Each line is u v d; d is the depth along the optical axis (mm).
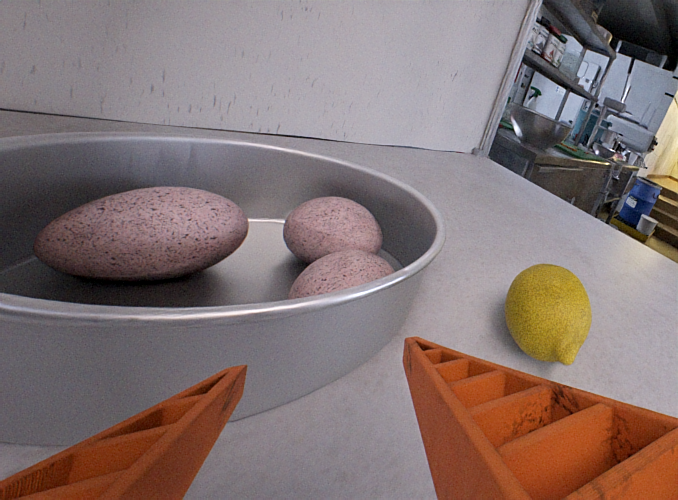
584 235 596
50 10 269
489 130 824
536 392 68
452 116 708
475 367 87
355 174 292
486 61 727
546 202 693
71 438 119
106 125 307
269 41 396
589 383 260
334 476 144
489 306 297
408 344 106
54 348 107
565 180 1564
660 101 4183
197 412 61
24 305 97
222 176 244
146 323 108
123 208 168
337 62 471
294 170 273
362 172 293
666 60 4712
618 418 61
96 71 300
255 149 252
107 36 297
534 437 52
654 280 533
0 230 158
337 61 471
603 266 497
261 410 153
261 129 429
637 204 4033
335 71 474
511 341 267
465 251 368
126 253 166
